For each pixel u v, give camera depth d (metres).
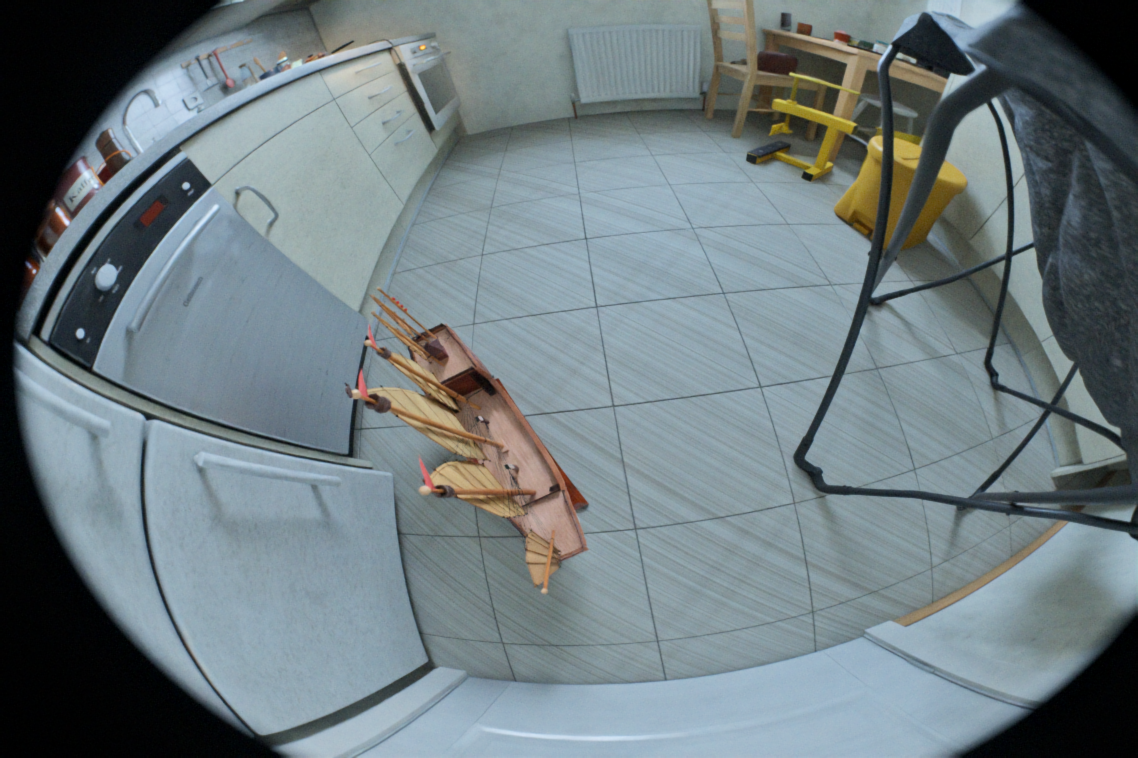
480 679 0.454
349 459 0.676
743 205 1.139
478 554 0.647
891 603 0.501
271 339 0.500
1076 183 0.100
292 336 0.561
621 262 1.021
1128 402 0.114
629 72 1.350
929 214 0.812
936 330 0.847
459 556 0.644
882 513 0.627
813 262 0.989
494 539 0.665
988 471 0.624
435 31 0.880
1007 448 0.643
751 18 0.710
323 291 0.666
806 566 0.592
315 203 0.615
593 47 1.155
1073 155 0.082
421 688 0.345
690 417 0.782
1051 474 0.558
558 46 1.170
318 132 0.543
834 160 1.322
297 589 0.300
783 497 0.676
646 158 1.344
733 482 0.703
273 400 0.486
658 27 1.027
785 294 0.933
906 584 0.520
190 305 0.304
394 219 1.004
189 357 0.303
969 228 0.815
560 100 1.572
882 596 0.517
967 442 0.675
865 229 1.032
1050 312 0.274
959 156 0.692
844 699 0.237
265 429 0.449
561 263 1.034
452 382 0.656
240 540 0.254
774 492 0.683
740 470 0.715
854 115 1.141
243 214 0.400
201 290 0.326
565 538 0.515
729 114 1.652
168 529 0.143
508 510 0.454
